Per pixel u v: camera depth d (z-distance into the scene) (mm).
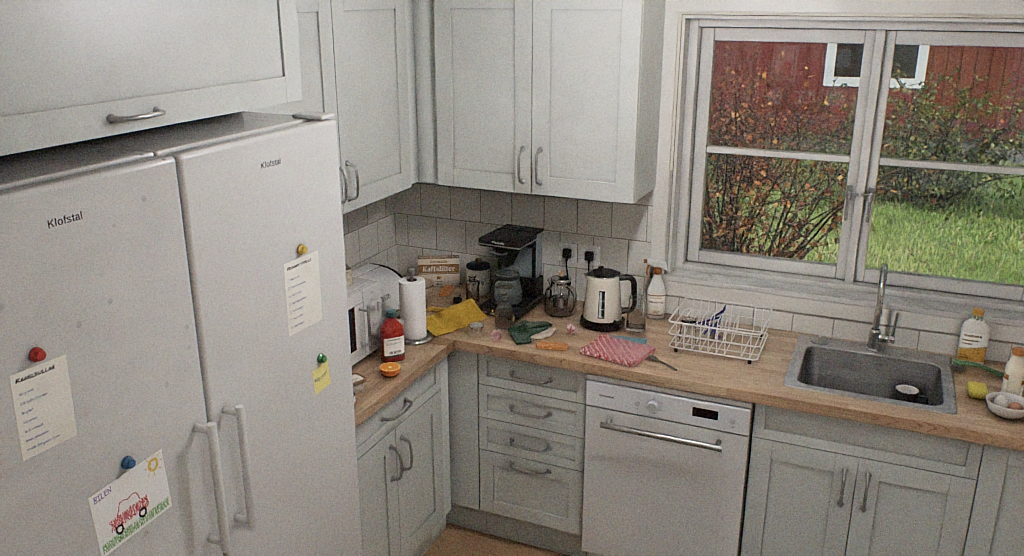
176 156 1883
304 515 2485
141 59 1898
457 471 3599
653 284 3537
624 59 3075
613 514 3312
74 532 1745
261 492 2288
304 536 2499
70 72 1740
